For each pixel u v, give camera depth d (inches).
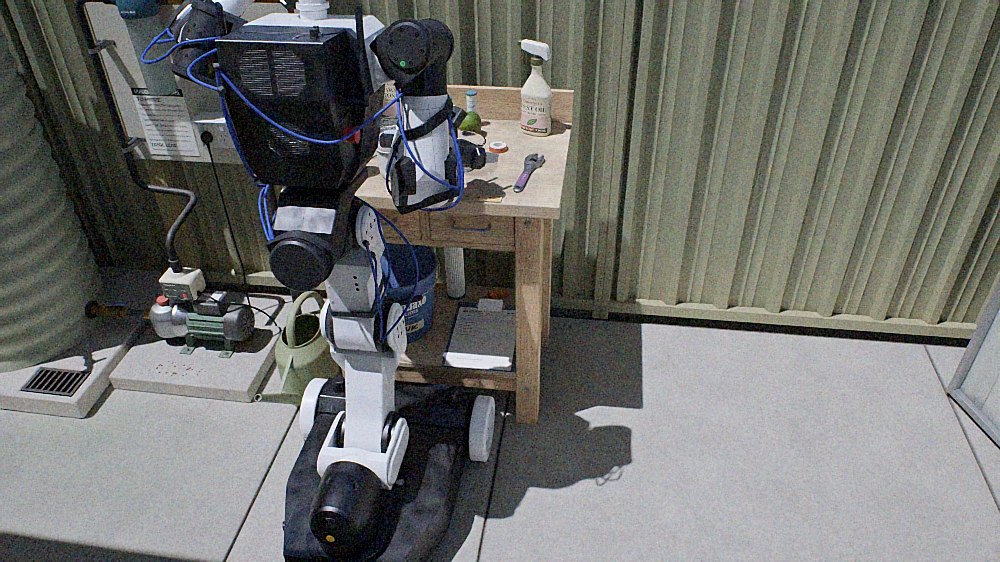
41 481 88.49
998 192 92.35
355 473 71.91
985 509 83.18
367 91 53.23
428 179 56.71
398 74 52.50
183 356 102.95
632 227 102.21
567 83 91.88
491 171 79.13
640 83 89.71
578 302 110.76
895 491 85.56
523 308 83.85
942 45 82.87
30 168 92.18
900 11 81.40
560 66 90.85
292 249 55.70
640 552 79.93
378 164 80.84
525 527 82.74
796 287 105.18
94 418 96.84
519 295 82.81
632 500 85.44
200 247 116.47
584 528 82.50
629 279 108.33
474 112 84.74
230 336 100.97
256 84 55.24
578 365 103.87
